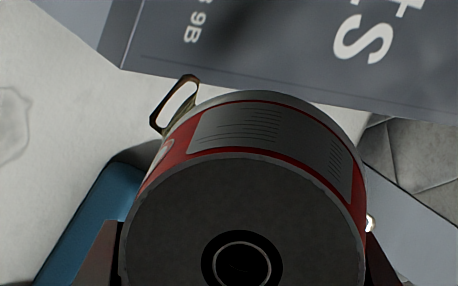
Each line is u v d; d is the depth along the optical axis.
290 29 0.420
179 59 0.390
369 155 0.658
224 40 0.400
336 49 0.444
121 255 0.246
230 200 0.238
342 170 0.251
